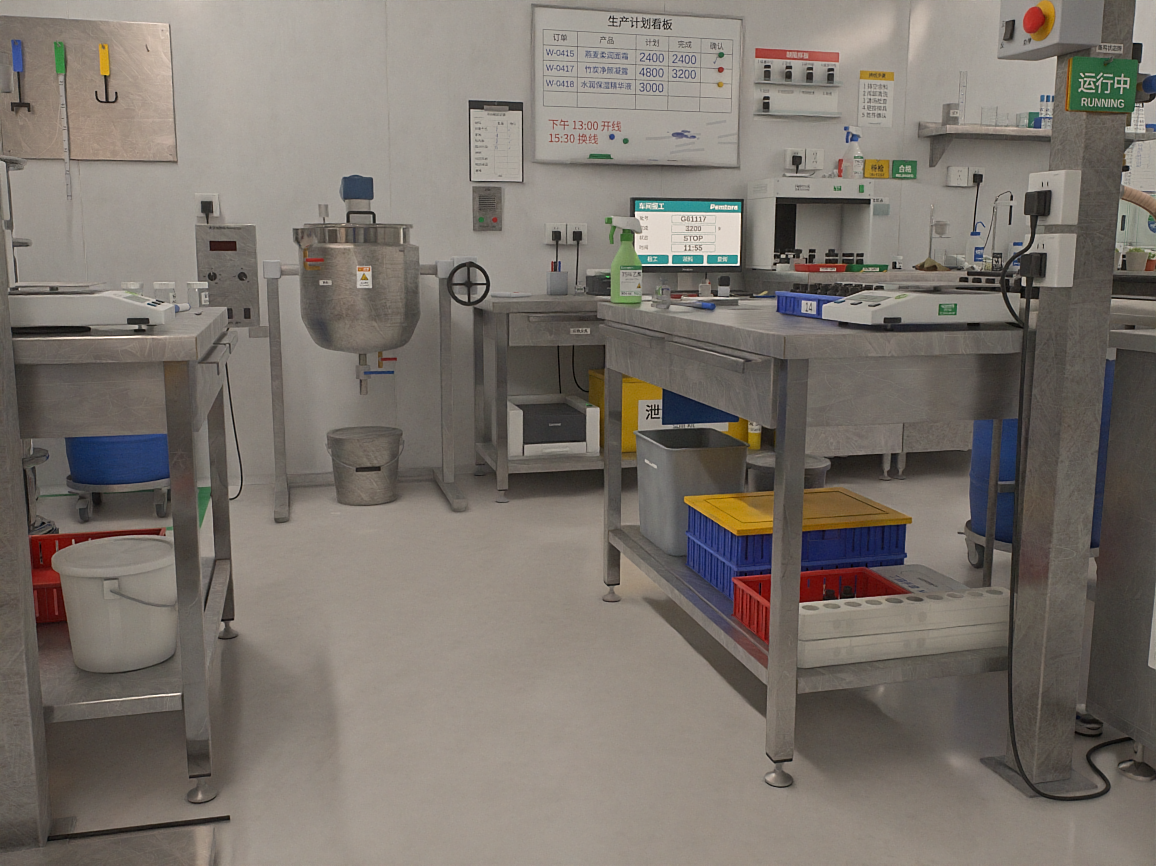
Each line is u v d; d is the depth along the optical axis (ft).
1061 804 5.972
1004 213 16.376
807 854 5.471
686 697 7.386
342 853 5.470
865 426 14.004
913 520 12.241
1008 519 9.681
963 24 15.702
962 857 5.448
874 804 5.967
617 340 8.670
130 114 13.009
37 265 13.054
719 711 7.164
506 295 13.484
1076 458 5.869
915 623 6.363
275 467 12.818
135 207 13.236
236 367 13.843
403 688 7.526
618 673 7.801
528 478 14.433
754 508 7.761
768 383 5.938
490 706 7.233
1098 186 5.630
